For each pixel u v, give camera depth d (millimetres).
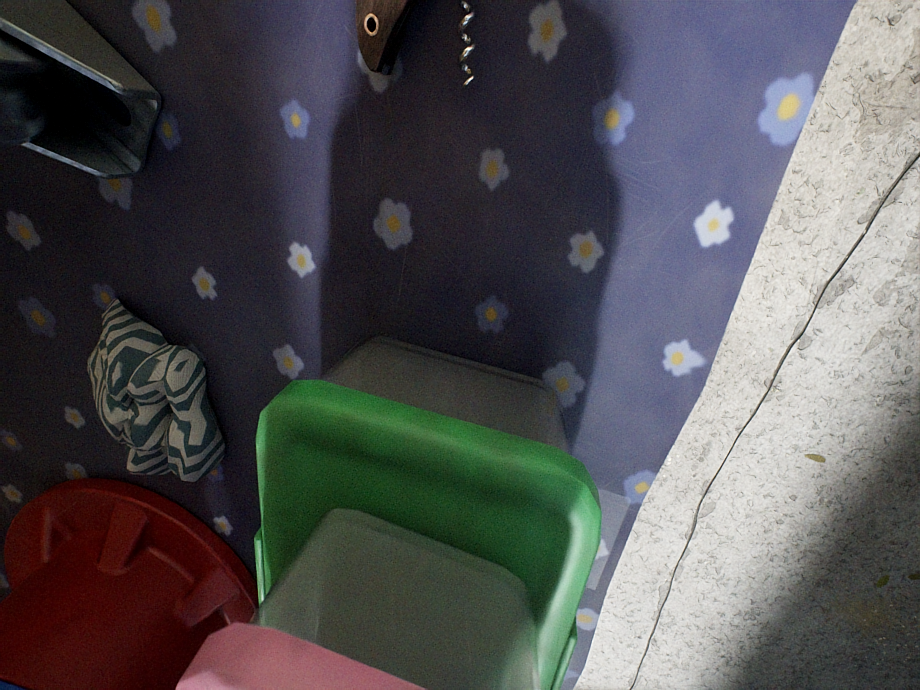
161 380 226
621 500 229
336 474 158
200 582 286
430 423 147
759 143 162
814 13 147
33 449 289
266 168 196
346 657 107
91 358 230
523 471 141
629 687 1400
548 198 181
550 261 190
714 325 189
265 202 202
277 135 190
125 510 279
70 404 269
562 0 156
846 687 1244
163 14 180
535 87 167
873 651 1184
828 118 780
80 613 256
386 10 149
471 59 167
